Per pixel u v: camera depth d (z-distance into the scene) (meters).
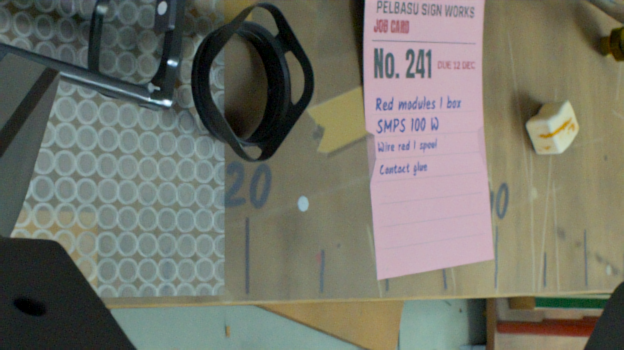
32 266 0.086
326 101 0.606
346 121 0.615
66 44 0.504
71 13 0.506
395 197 0.636
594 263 0.765
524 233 0.714
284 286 0.581
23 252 0.087
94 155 0.511
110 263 0.514
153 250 0.529
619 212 0.788
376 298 0.624
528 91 0.724
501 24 0.709
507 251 0.702
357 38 0.623
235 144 0.534
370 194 0.624
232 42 0.566
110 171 0.516
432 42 0.657
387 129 0.635
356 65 0.622
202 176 0.550
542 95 0.734
